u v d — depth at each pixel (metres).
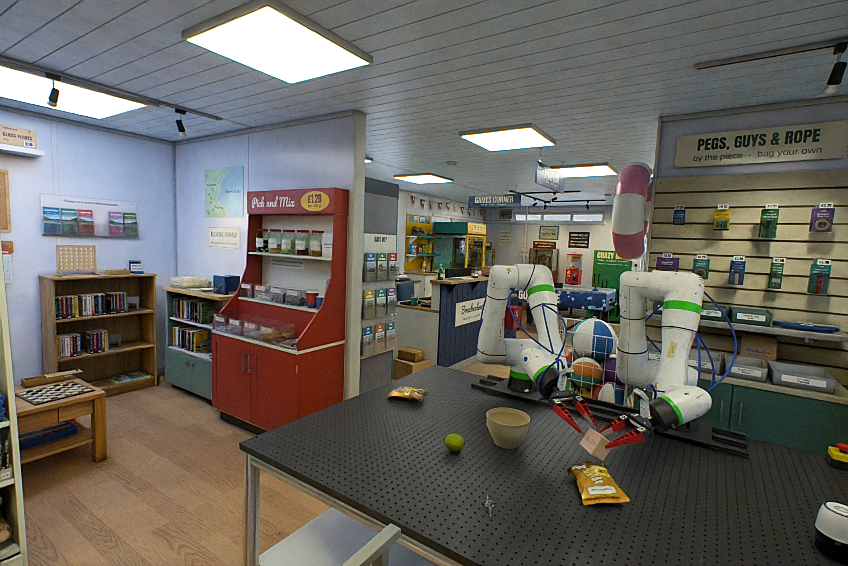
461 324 4.859
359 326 3.155
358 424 1.734
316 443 1.562
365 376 3.304
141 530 2.103
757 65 2.037
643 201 2.734
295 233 3.338
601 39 1.829
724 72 2.123
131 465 2.674
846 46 1.752
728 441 1.702
